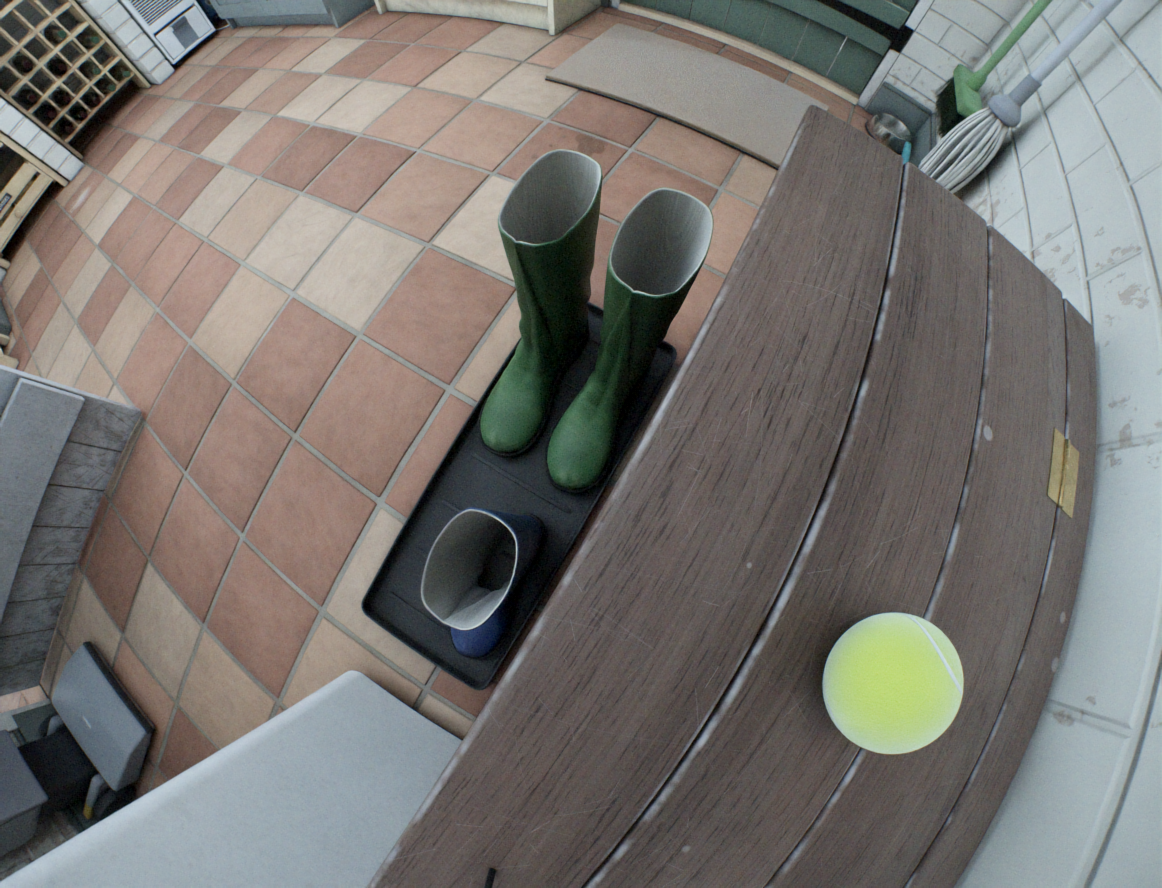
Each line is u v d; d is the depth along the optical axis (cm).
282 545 61.1
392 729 44.8
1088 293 24.3
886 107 84.0
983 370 20.6
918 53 65.0
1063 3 28.0
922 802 14.3
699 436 19.1
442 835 14.5
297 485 63.4
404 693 56.4
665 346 67.3
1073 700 14.2
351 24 100.5
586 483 59.8
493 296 71.4
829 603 17.3
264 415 66.3
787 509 18.4
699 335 20.4
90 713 43.6
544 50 90.8
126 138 92.7
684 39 94.2
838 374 19.9
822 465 18.8
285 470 64.0
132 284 74.6
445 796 15.0
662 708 16.3
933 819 14.0
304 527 61.9
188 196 80.7
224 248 75.5
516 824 14.8
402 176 78.7
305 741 33.3
